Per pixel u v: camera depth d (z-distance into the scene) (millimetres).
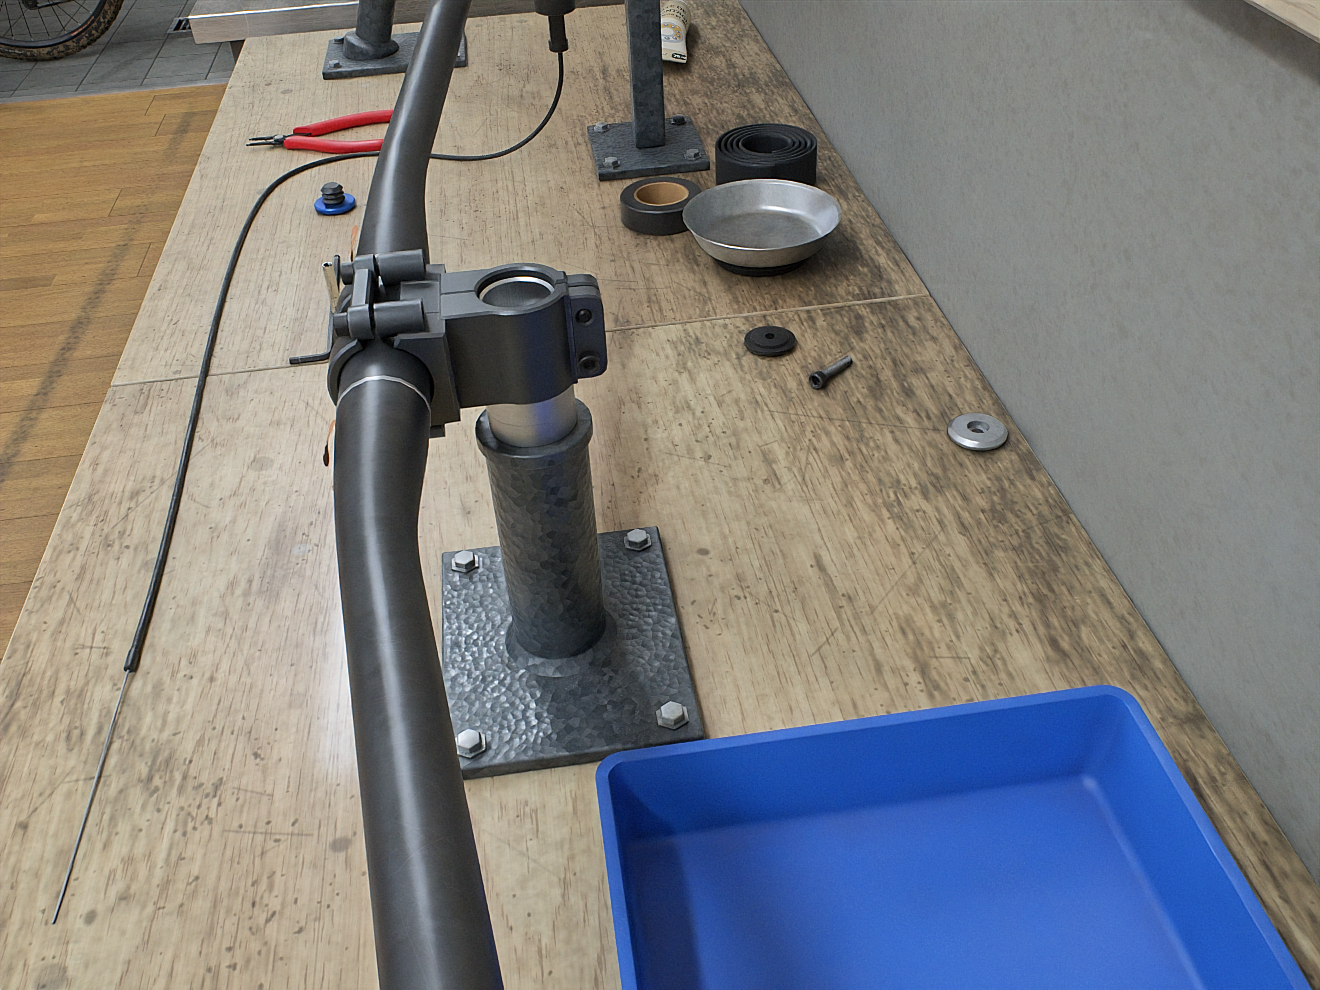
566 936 444
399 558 319
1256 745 481
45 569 620
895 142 841
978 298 721
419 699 272
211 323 811
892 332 763
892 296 799
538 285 453
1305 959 424
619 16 1290
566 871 465
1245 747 489
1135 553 563
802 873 458
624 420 701
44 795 505
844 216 894
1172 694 521
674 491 647
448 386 433
